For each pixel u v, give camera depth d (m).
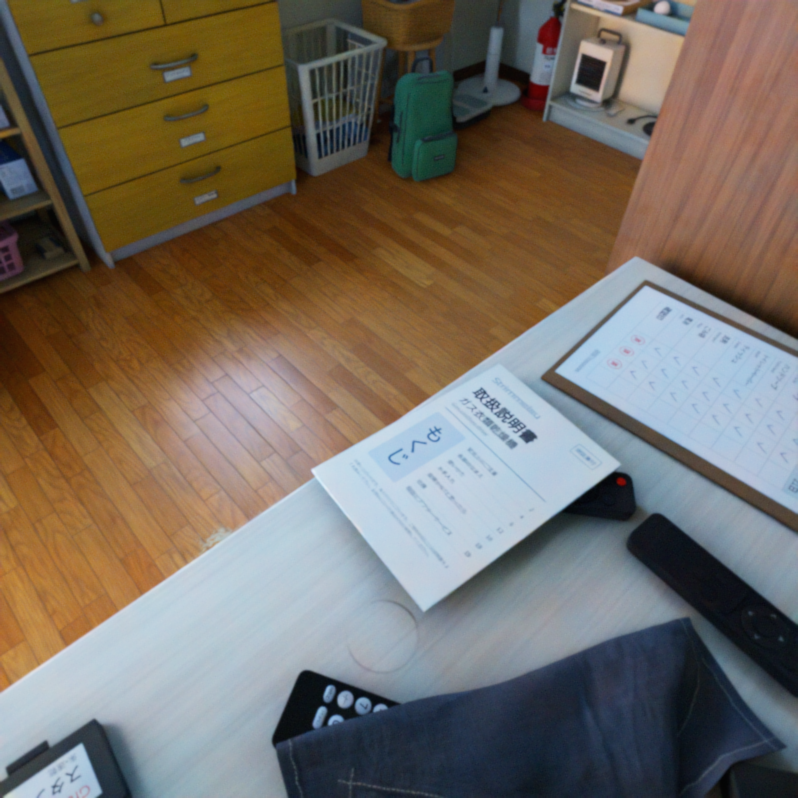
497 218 2.360
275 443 1.600
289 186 2.427
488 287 2.069
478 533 0.459
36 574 1.340
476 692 0.387
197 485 1.506
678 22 2.333
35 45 1.566
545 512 0.472
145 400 1.688
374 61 2.723
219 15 1.835
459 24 3.041
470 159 2.675
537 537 0.481
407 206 2.401
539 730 0.375
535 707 0.384
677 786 0.361
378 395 1.724
